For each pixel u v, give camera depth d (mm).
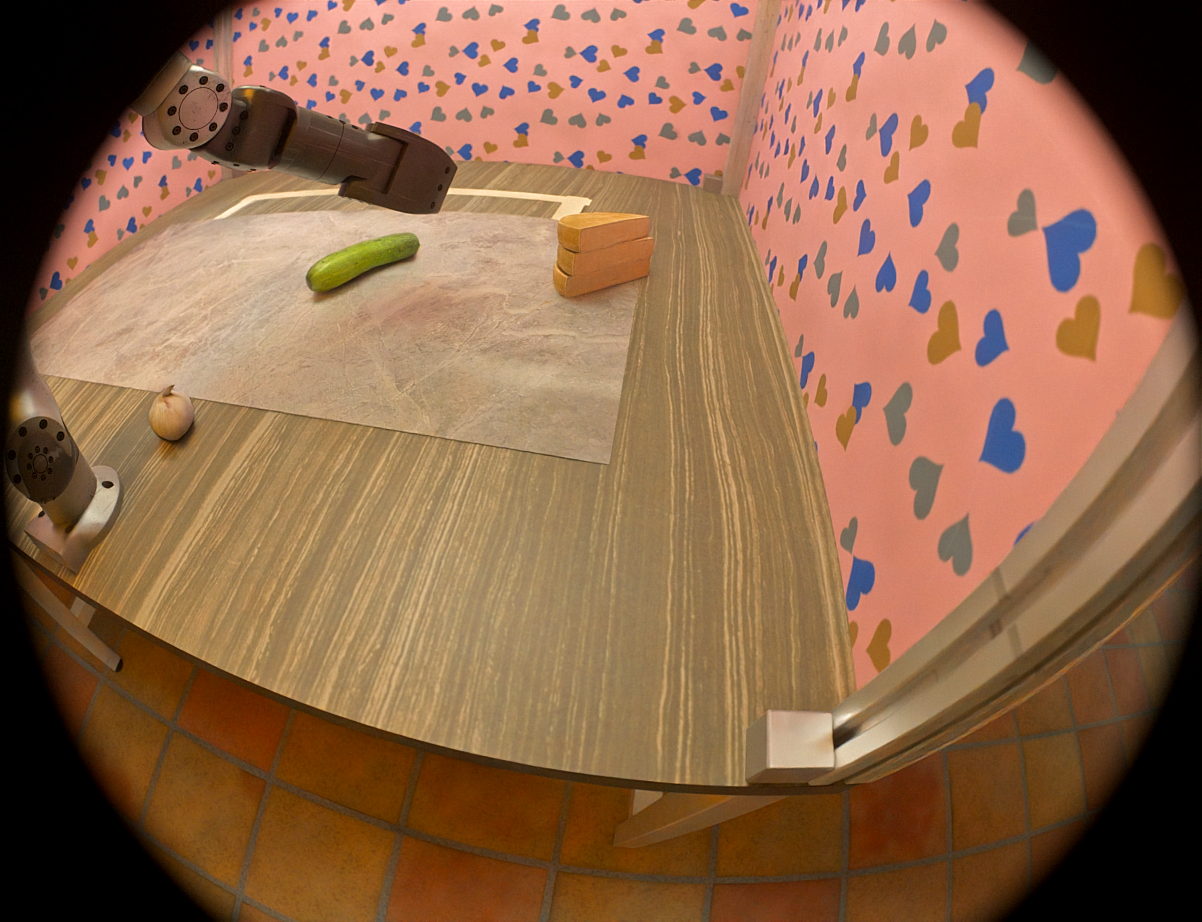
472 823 840
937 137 260
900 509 301
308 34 783
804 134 573
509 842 824
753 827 884
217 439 385
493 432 429
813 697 299
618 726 278
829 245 479
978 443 228
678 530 383
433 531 356
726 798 343
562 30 820
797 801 926
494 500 382
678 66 862
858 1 354
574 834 853
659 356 537
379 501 367
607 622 325
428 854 775
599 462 420
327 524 346
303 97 912
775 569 368
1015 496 193
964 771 956
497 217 777
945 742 196
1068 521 121
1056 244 162
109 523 296
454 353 500
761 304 659
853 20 376
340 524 348
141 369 439
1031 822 819
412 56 861
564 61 875
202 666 270
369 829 785
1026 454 188
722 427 470
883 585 305
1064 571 126
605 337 548
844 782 258
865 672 299
